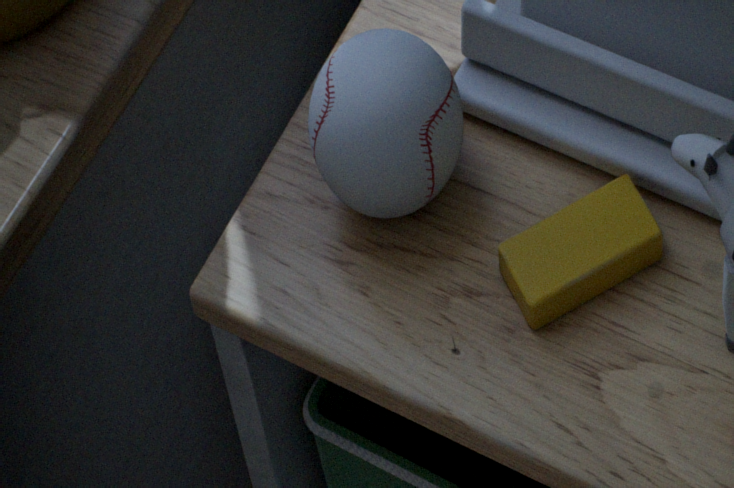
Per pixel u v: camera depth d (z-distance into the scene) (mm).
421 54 938
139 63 946
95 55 934
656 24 977
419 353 939
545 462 907
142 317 1048
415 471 1023
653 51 987
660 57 987
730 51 965
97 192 973
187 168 1047
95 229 981
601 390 923
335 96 929
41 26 944
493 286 954
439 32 1033
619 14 985
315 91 944
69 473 1024
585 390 923
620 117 972
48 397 985
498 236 968
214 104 1054
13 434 966
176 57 1005
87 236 976
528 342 938
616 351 932
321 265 967
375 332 946
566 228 946
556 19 1005
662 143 971
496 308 948
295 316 953
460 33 1032
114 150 977
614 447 908
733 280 890
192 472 1150
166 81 1003
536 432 914
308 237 975
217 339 995
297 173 995
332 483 1079
